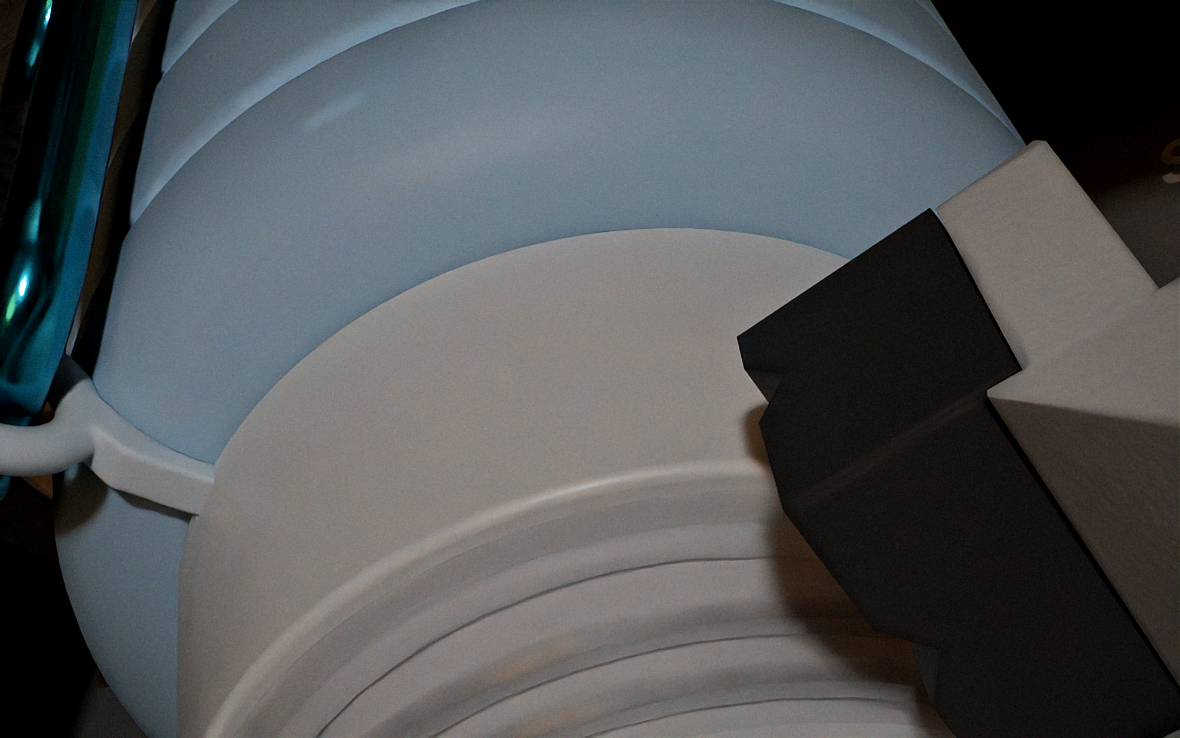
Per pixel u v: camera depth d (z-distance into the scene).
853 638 0.081
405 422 0.089
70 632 0.997
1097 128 0.385
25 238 0.098
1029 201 0.066
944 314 0.064
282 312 0.098
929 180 0.099
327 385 0.096
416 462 0.087
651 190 0.095
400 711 0.081
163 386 0.102
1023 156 0.068
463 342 0.092
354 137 0.096
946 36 0.118
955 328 0.063
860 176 0.097
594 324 0.090
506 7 0.099
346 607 0.085
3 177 0.134
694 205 0.096
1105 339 0.056
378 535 0.085
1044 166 0.067
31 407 0.101
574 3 0.098
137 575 0.110
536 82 0.095
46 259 0.098
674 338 0.089
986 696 0.066
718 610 0.079
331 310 0.098
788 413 0.066
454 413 0.088
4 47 0.484
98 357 0.105
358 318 0.098
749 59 0.096
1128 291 0.058
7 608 1.062
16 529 0.822
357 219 0.096
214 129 0.106
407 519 0.084
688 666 0.077
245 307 0.098
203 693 0.092
